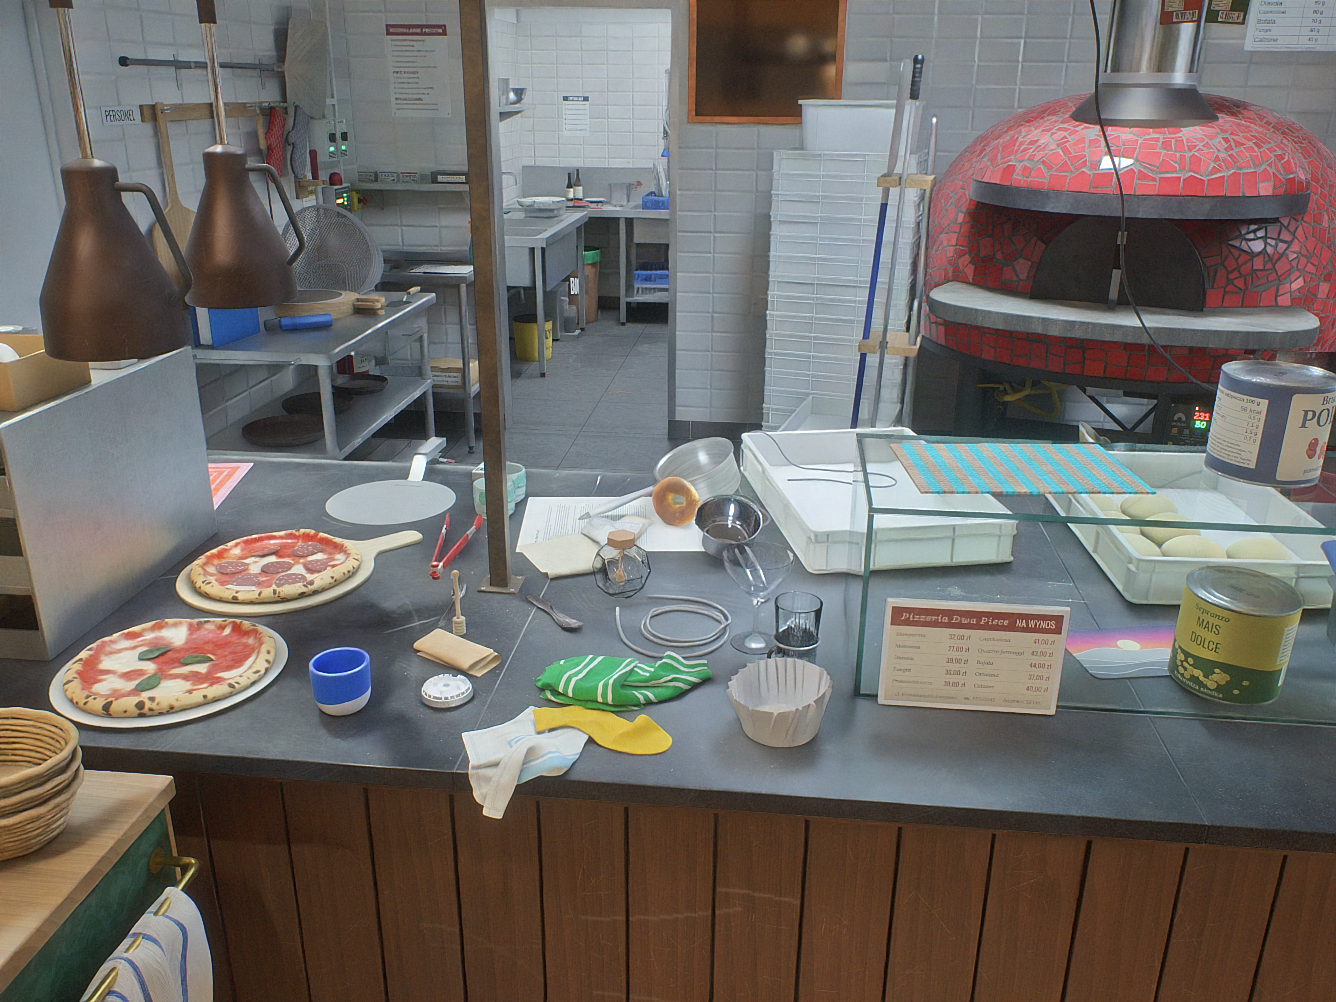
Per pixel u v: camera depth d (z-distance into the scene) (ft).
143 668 5.438
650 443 18.959
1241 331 10.799
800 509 6.824
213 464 8.431
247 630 5.733
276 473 8.270
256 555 6.676
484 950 5.277
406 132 17.954
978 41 16.607
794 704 5.218
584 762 4.783
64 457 5.609
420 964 5.345
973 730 5.049
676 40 17.040
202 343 12.725
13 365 5.339
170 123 12.704
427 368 16.330
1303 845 4.404
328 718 5.095
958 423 14.118
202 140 13.408
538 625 5.989
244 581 6.339
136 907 4.626
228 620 5.804
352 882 5.209
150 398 6.349
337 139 16.722
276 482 8.085
